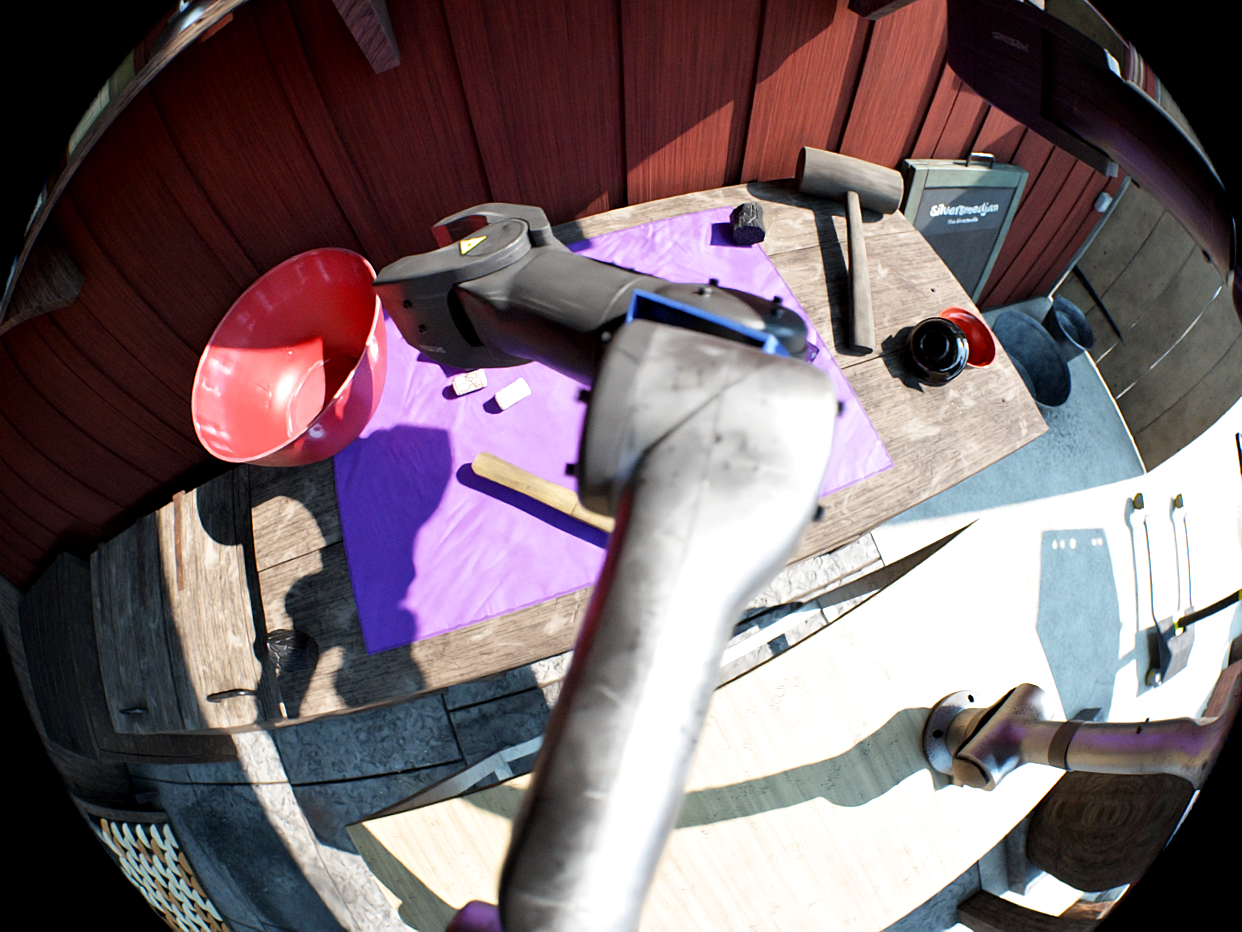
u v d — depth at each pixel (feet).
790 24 1.598
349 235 1.963
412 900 1.314
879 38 1.663
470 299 0.884
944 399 1.968
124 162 0.821
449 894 1.342
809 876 1.364
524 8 1.292
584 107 1.843
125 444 2.141
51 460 1.618
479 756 3.773
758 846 1.429
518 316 0.840
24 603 1.644
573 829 0.315
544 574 1.731
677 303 0.628
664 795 0.343
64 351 1.220
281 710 2.031
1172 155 0.184
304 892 3.012
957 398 1.970
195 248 1.506
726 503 0.430
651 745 0.352
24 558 1.759
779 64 1.805
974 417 1.937
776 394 0.444
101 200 0.852
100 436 1.914
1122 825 1.404
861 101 2.091
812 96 2.051
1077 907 1.946
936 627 1.694
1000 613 1.693
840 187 2.228
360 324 1.973
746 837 1.446
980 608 1.708
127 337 1.583
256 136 1.254
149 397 2.010
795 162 2.498
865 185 2.183
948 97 2.104
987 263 3.576
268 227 1.676
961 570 1.769
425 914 1.291
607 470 0.471
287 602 1.690
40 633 1.599
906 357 2.026
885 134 2.388
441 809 1.484
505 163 1.960
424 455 1.896
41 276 0.615
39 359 1.051
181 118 0.909
